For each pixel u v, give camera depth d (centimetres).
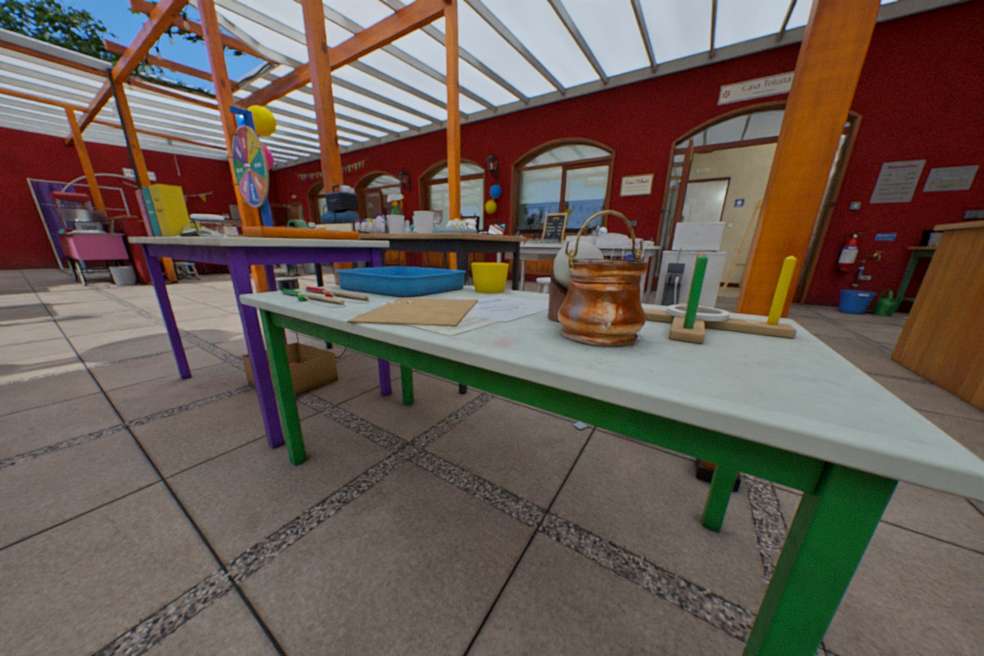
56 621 60.6
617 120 510.3
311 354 176.8
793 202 74.6
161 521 82.6
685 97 457.2
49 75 473.4
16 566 70.6
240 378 169.7
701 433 34.5
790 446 27.1
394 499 90.9
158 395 149.6
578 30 380.9
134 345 219.9
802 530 31.3
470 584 68.4
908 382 179.5
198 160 955.1
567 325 49.6
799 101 70.4
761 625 36.2
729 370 39.0
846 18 64.2
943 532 83.2
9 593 65.3
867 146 376.1
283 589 66.8
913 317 204.1
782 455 30.9
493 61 450.6
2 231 706.6
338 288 104.3
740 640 59.8
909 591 68.6
